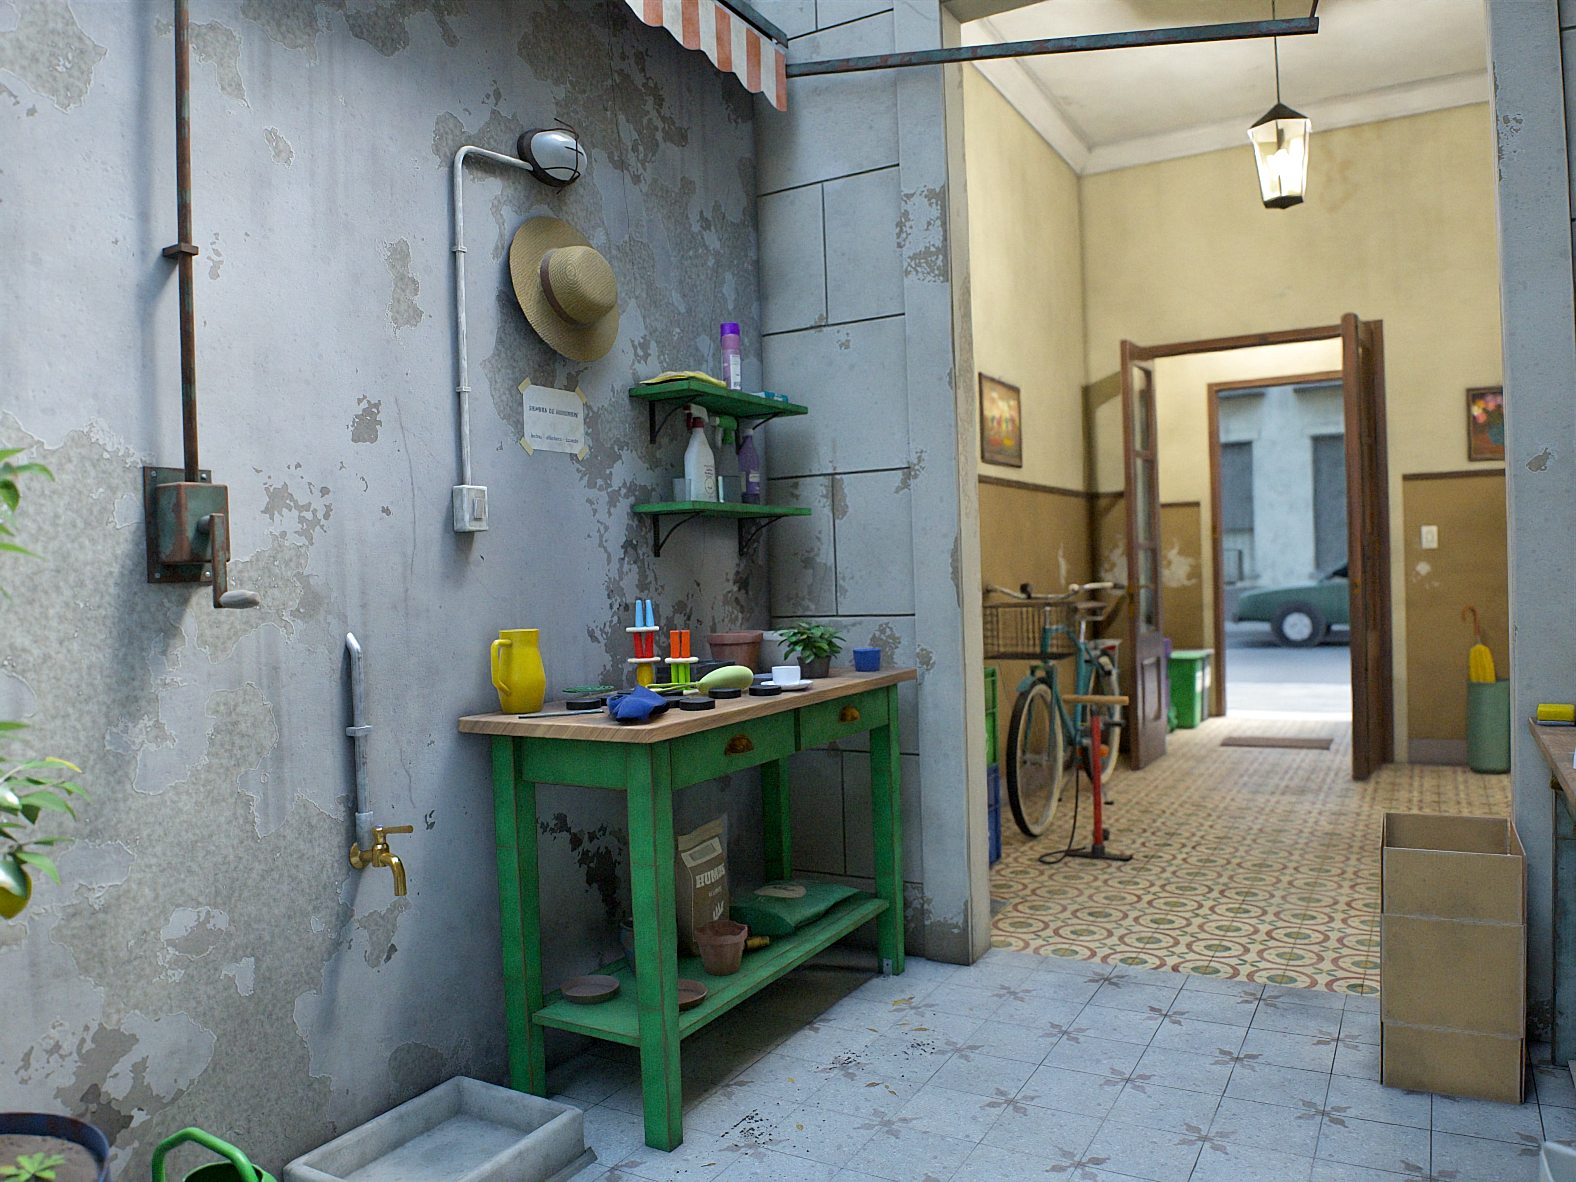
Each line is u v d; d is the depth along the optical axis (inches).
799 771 138.06
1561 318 97.20
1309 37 207.07
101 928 68.25
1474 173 226.56
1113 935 135.91
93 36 68.45
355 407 85.99
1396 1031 92.70
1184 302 256.42
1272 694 367.78
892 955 125.35
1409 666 236.13
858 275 131.85
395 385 89.40
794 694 103.61
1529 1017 100.08
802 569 136.89
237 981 76.22
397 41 89.79
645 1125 88.78
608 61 113.45
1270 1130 87.12
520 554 101.46
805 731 107.95
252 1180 65.43
